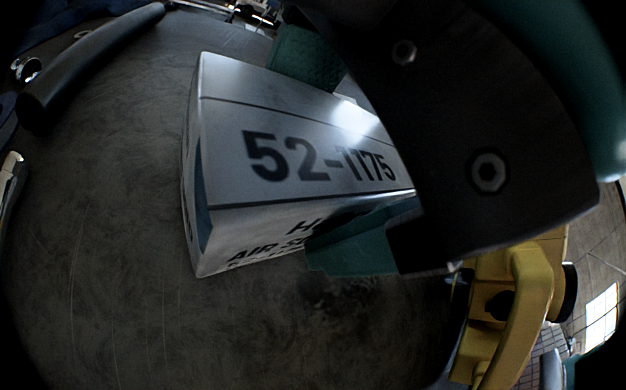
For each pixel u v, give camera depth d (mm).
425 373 98
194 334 53
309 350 74
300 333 77
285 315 79
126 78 83
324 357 75
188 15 197
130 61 91
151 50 111
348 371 75
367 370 81
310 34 61
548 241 60
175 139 92
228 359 54
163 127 90
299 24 57
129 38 85
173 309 53
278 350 67
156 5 106
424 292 155
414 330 119
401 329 113
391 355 95
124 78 82
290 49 65
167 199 75
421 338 118
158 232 65
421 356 107
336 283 106
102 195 53
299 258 102
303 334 78
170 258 63
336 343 83
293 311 83
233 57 185
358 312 103
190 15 200
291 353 69
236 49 203
